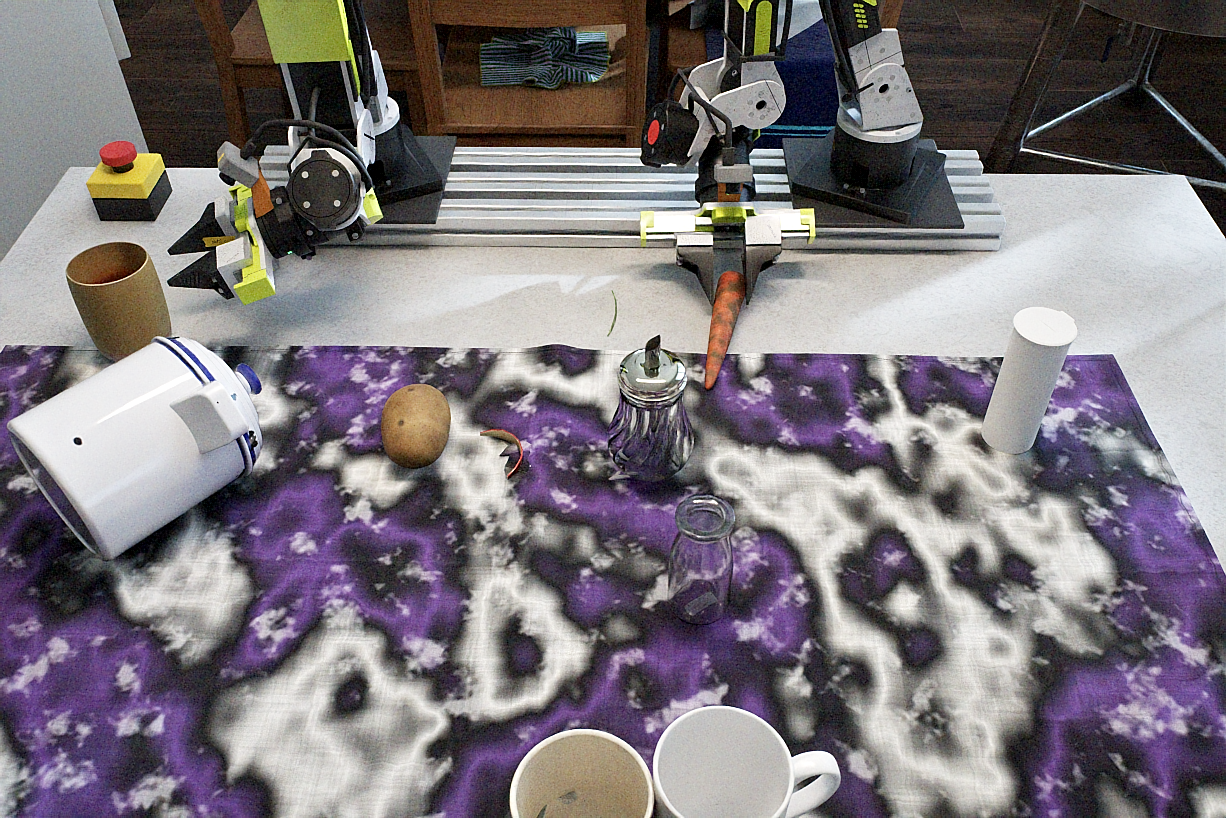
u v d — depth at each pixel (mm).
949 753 799
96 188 1282
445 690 841
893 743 805
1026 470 1003
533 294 1203
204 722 823
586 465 1012
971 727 814
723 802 765
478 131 2037
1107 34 3291
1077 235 1274
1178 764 791
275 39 991
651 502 979
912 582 911
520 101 2091
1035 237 1272
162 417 884
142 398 884
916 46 3246
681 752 738
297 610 897
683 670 852
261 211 1074
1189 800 771
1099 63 3156
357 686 845
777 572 921
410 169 1278
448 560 933
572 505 976
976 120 2925
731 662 857
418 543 946
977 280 1213
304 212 1019
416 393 1014
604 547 941
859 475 1000
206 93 3076
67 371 1115
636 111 1999
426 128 2323
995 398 997
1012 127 2643
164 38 3334
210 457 910
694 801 765
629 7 1842
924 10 3426
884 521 959
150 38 3335
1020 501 975
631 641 872
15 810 774
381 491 992
